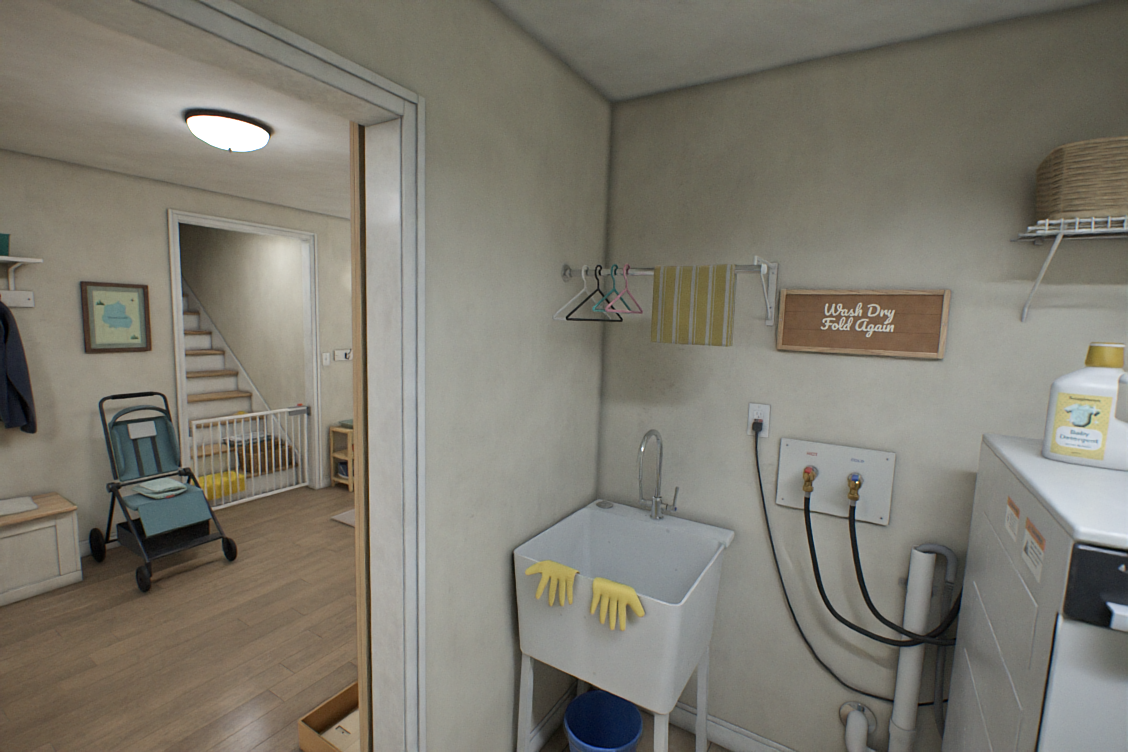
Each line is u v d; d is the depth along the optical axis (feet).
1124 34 4.082
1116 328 4.245
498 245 4.807
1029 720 2.591
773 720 6.000
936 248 4.846
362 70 3.384
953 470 4.910
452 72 4.134
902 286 5.011
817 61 5.239
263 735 6.262
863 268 5.173
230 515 12.903
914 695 5.007
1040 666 2.522
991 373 4.703
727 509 6.095
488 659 5.210
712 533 5.913
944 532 4.986
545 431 5.774
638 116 6.292
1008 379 4.642
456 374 4.468
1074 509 2.505
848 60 5.097
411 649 4.236
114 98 6.733
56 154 9.342
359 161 4.014
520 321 5.201
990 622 3.505
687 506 6.354
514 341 5.143
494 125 4.619
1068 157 3.700
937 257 4.847
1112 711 2.272
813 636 5.696
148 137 8.276
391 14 3.597
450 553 4.592
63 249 9.915
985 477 4.078
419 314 3.985
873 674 5.408
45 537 9.149
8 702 6.608
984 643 3.563
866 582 5.378
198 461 13.831
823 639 5.643
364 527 4.345
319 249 14.468
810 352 5.491
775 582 5.868
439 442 4.360
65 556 9.387
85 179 10.103
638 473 5.695
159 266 11.280
